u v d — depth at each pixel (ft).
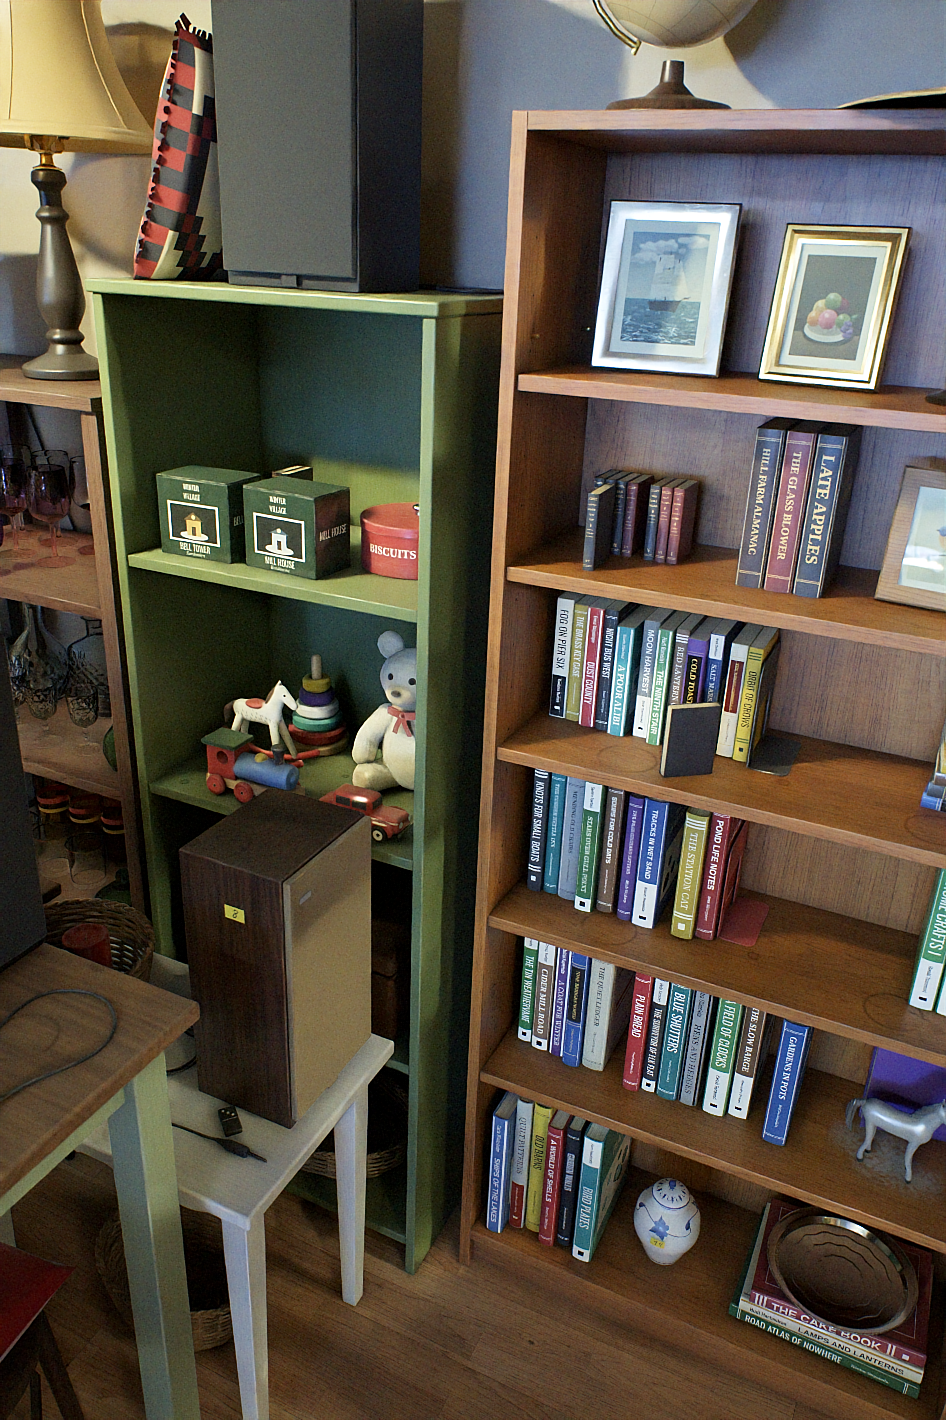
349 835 4.653
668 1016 5.347
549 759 4.802
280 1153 4.679
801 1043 5.012
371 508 5.224
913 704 4.882
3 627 7.265
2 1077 3.505
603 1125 5.412
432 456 4.288
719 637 4.720
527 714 5.184
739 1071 5.324
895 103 3.528
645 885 5.131
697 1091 5.452
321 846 4.539
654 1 3.731
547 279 4.330
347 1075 5.132
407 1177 5.868
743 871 5.554
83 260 6.109
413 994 5.364
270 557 5.004
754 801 4.510
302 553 4.905
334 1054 4.962
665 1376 5.655
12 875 3.887
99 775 6.019
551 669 5.368
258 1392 5.039
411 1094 5.623
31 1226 6.343
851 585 4.503
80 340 5.565
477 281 5.154
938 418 3.650
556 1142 5.714
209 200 4.576
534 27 4.651
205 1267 6.114
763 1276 5.582
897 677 4.872
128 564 5.214
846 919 5.355
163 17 5.382
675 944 5.104
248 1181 4.533
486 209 5.016
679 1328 5.649
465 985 5.923
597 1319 5.941
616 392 4.097
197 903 4.538
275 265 4.422
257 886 4.343
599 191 4.639
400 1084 7.175
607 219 4.728
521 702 5.073
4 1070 3.535
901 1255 5.674
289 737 5.869
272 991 4.526
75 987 3.935
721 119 3.603
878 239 4.025
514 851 5.430
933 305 4.301
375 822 5.193
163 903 6.025
